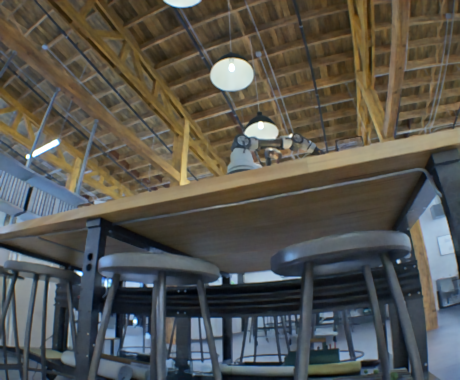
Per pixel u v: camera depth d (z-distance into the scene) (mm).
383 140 4586
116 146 8291
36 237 1200
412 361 401
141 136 7957
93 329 794
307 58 5746
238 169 1019
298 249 542
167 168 5690
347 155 646
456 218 507
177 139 6671
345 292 1105
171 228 1061
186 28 4753
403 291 995
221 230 1090
